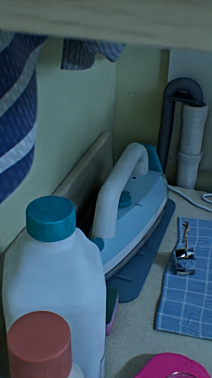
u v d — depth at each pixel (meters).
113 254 0.719
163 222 0.855
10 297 0.426
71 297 0.426
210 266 0.760
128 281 0.724
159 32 0.143
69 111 0.766
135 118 1.007
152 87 0.959
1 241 0.622
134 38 0.146
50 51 0.655
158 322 0.654
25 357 0.316
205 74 0.895
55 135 0.729
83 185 0.846
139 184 0.821
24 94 0.294
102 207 0.692
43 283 0.429
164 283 0.723
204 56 0.879
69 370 0.342
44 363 0.316
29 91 0.301
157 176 0.846
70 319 0.431
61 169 0.780
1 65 0.269
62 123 0.747
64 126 0.757
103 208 0.692
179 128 0.968
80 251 0.451
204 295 0.706
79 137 0.834
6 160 0.291
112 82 0.960
